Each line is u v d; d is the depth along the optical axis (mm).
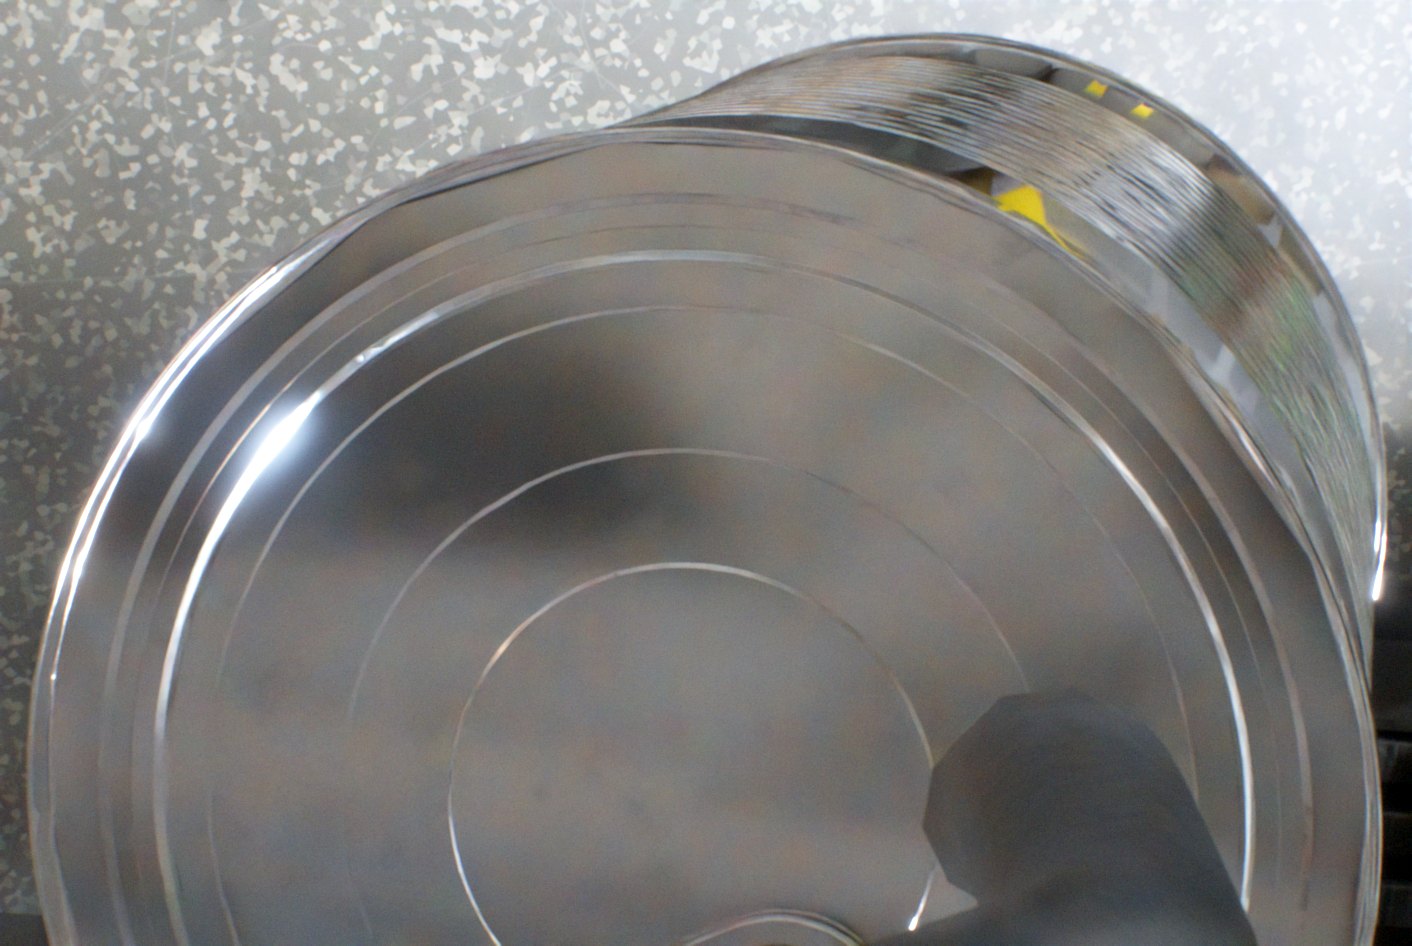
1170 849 63
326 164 562
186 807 212
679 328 203
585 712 207
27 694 581
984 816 68
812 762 205
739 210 200
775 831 206
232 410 207
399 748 209
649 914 208
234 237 564
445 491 206
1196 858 63
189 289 565
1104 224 220
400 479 207
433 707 209
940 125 231
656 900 208
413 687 209
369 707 209
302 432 207
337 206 564
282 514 208
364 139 562
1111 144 258
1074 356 198
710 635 205
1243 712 200
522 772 208
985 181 210
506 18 559
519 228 203
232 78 557
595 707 207
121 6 551
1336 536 220
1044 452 200
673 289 202
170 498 209
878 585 203
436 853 210
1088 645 201
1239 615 199
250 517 209
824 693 204
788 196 199
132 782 212
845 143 199
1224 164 295
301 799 211
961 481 201
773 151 199
